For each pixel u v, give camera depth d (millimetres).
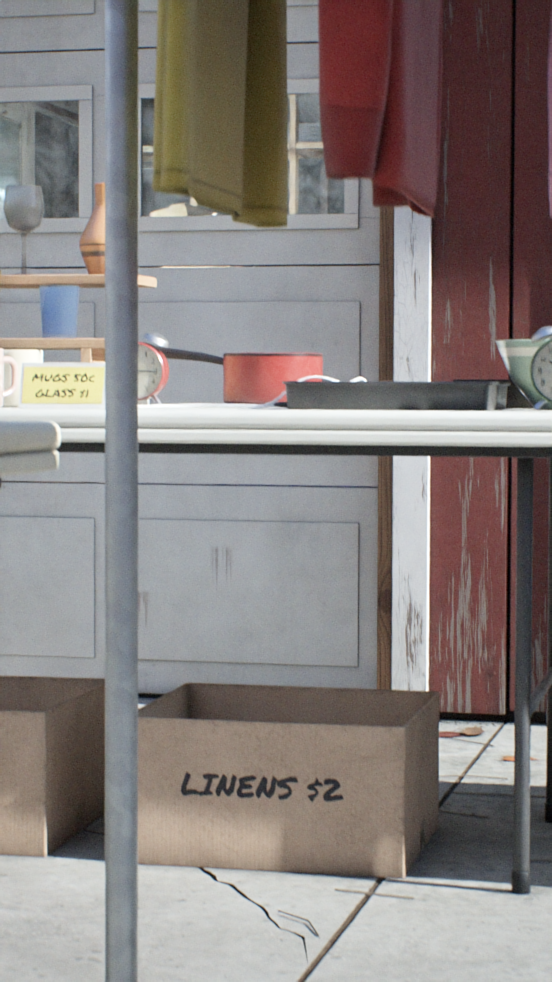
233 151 1651
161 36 1525
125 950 1705
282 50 1779
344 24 1461
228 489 5109
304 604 5074
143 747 3373
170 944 2900
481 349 4788
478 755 4412
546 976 2750
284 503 5079
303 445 3183
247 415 3152
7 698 3848
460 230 4787
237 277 5080
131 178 1677
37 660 5241
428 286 4790
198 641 5139
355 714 3701
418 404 3216
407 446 3148
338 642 5059
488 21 4751
